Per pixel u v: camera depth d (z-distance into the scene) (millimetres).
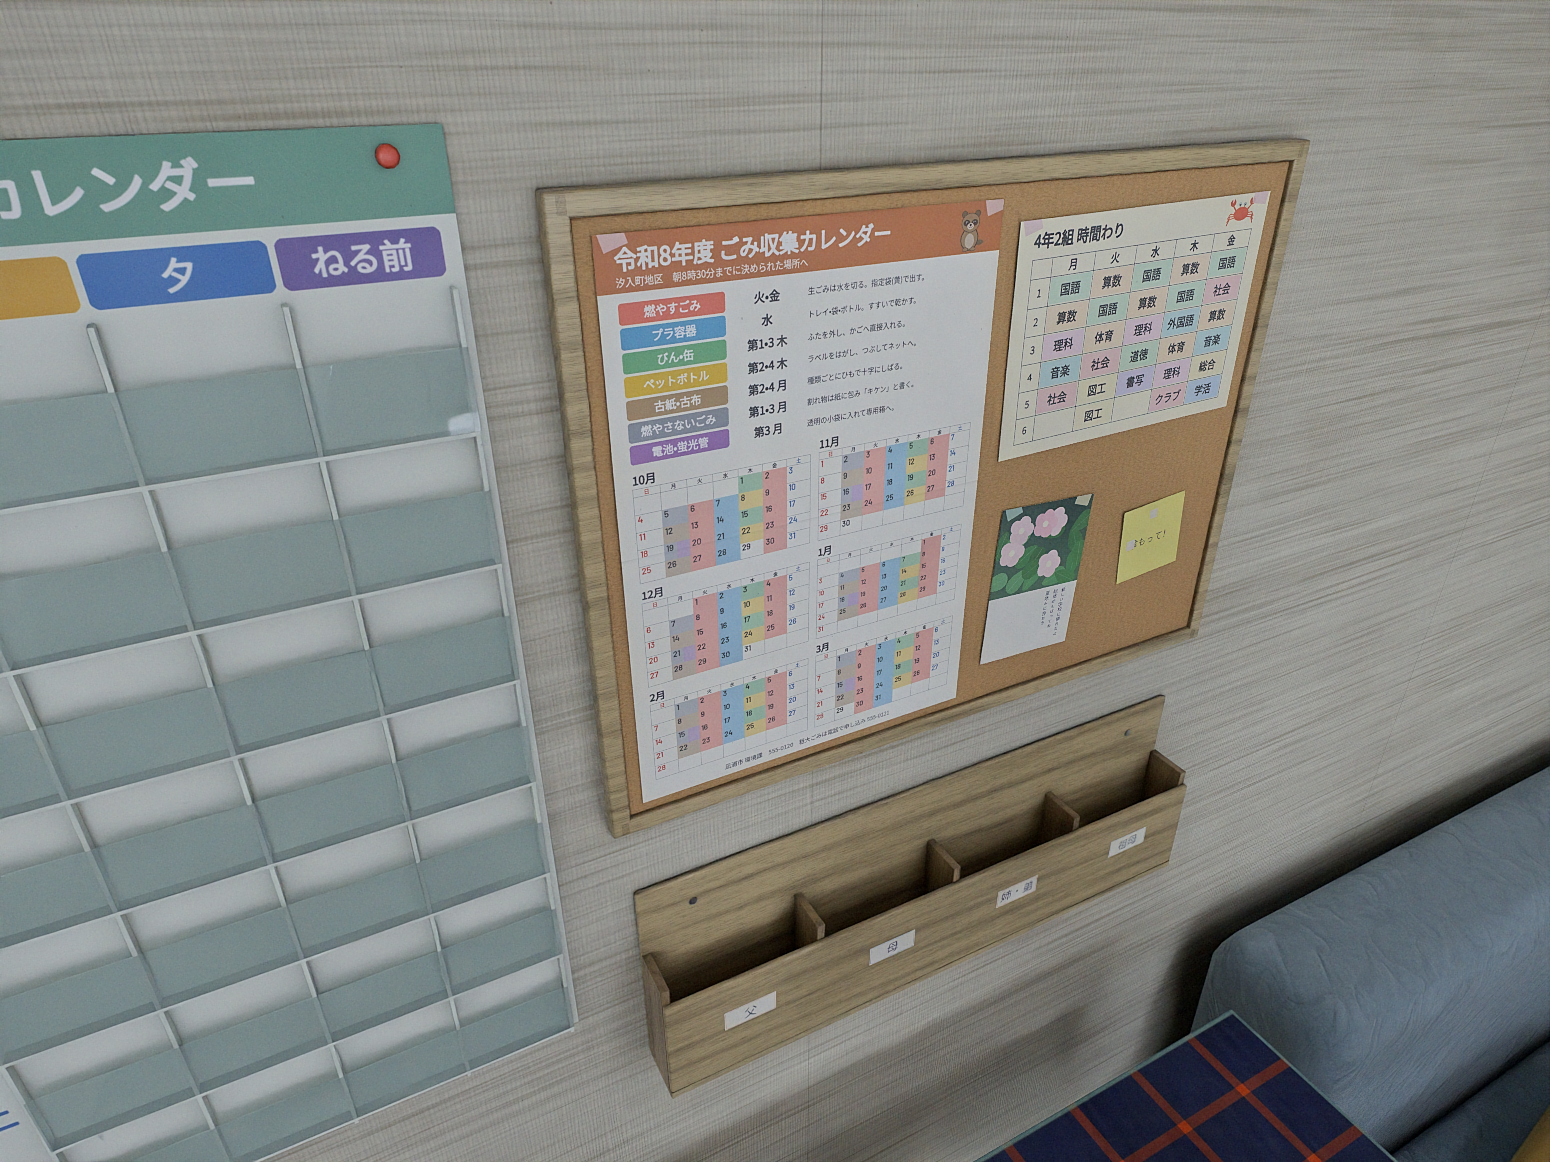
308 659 606
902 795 926
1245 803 1264
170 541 542
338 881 682
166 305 496
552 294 572
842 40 604
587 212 560
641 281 593
